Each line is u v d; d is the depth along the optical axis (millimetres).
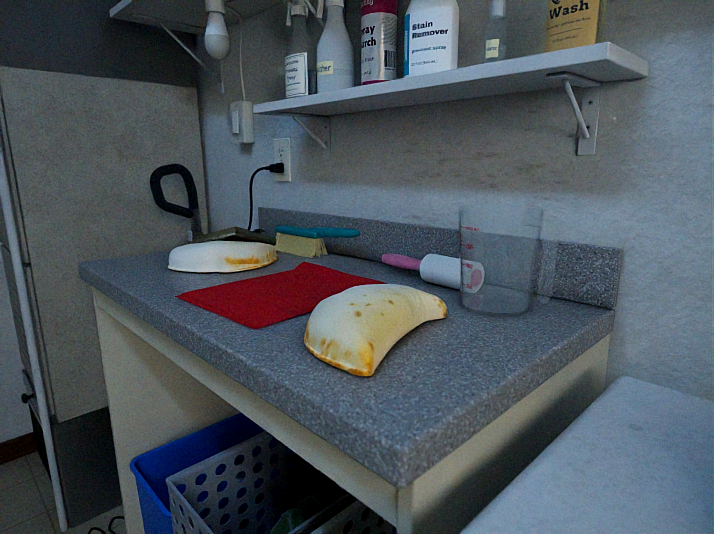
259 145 1307
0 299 1657
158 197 1276
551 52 542
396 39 818
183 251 913
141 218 1422
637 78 619
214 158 1512
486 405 427
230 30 1321
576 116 638
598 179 674
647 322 658
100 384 1413
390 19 798
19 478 1649
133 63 1340
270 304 684
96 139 1304
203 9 1171
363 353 455
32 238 1234
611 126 651
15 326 1654
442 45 714
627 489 370
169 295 750
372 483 409
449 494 411
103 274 897
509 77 603
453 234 835
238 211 1453
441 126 856
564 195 714
